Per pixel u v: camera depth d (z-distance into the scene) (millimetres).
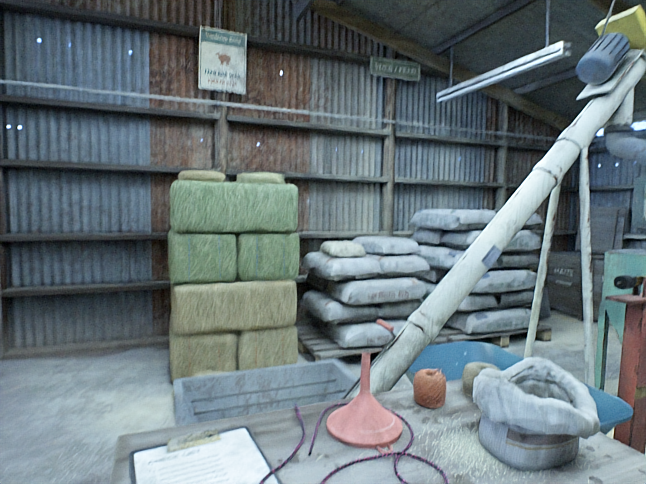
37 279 3494
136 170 3573
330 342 3519
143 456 755
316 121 4291
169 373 3142
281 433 851
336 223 4464
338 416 870
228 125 3979
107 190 3648
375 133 4382
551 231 1900
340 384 1666
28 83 3235
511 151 5269
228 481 690
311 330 3837
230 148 4008
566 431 696
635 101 4616
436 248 4054
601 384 2410
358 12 4251
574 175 5700
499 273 3794
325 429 869
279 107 4145
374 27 4223
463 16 3893
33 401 2643
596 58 1757
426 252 4142
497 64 4569
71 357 3428
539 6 3484
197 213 2847
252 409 1621
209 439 806
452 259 3778
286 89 4159
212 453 769
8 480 1872
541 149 5260
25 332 3484
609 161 5339
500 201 5117
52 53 3418
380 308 3550
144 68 3685
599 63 1757
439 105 4819
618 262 2295
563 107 5173
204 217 2864
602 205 5421
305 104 4254
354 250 3468
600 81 1814
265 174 3104
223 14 3757
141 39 3653
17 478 1888
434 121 4811
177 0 3737
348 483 697
